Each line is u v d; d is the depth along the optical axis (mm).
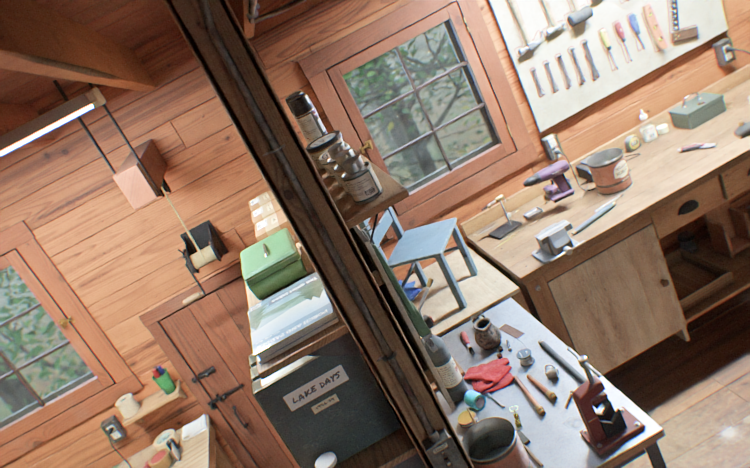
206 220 2976
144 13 2134
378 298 1442
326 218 1366
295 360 1472
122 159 2825
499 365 2297
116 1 1813
